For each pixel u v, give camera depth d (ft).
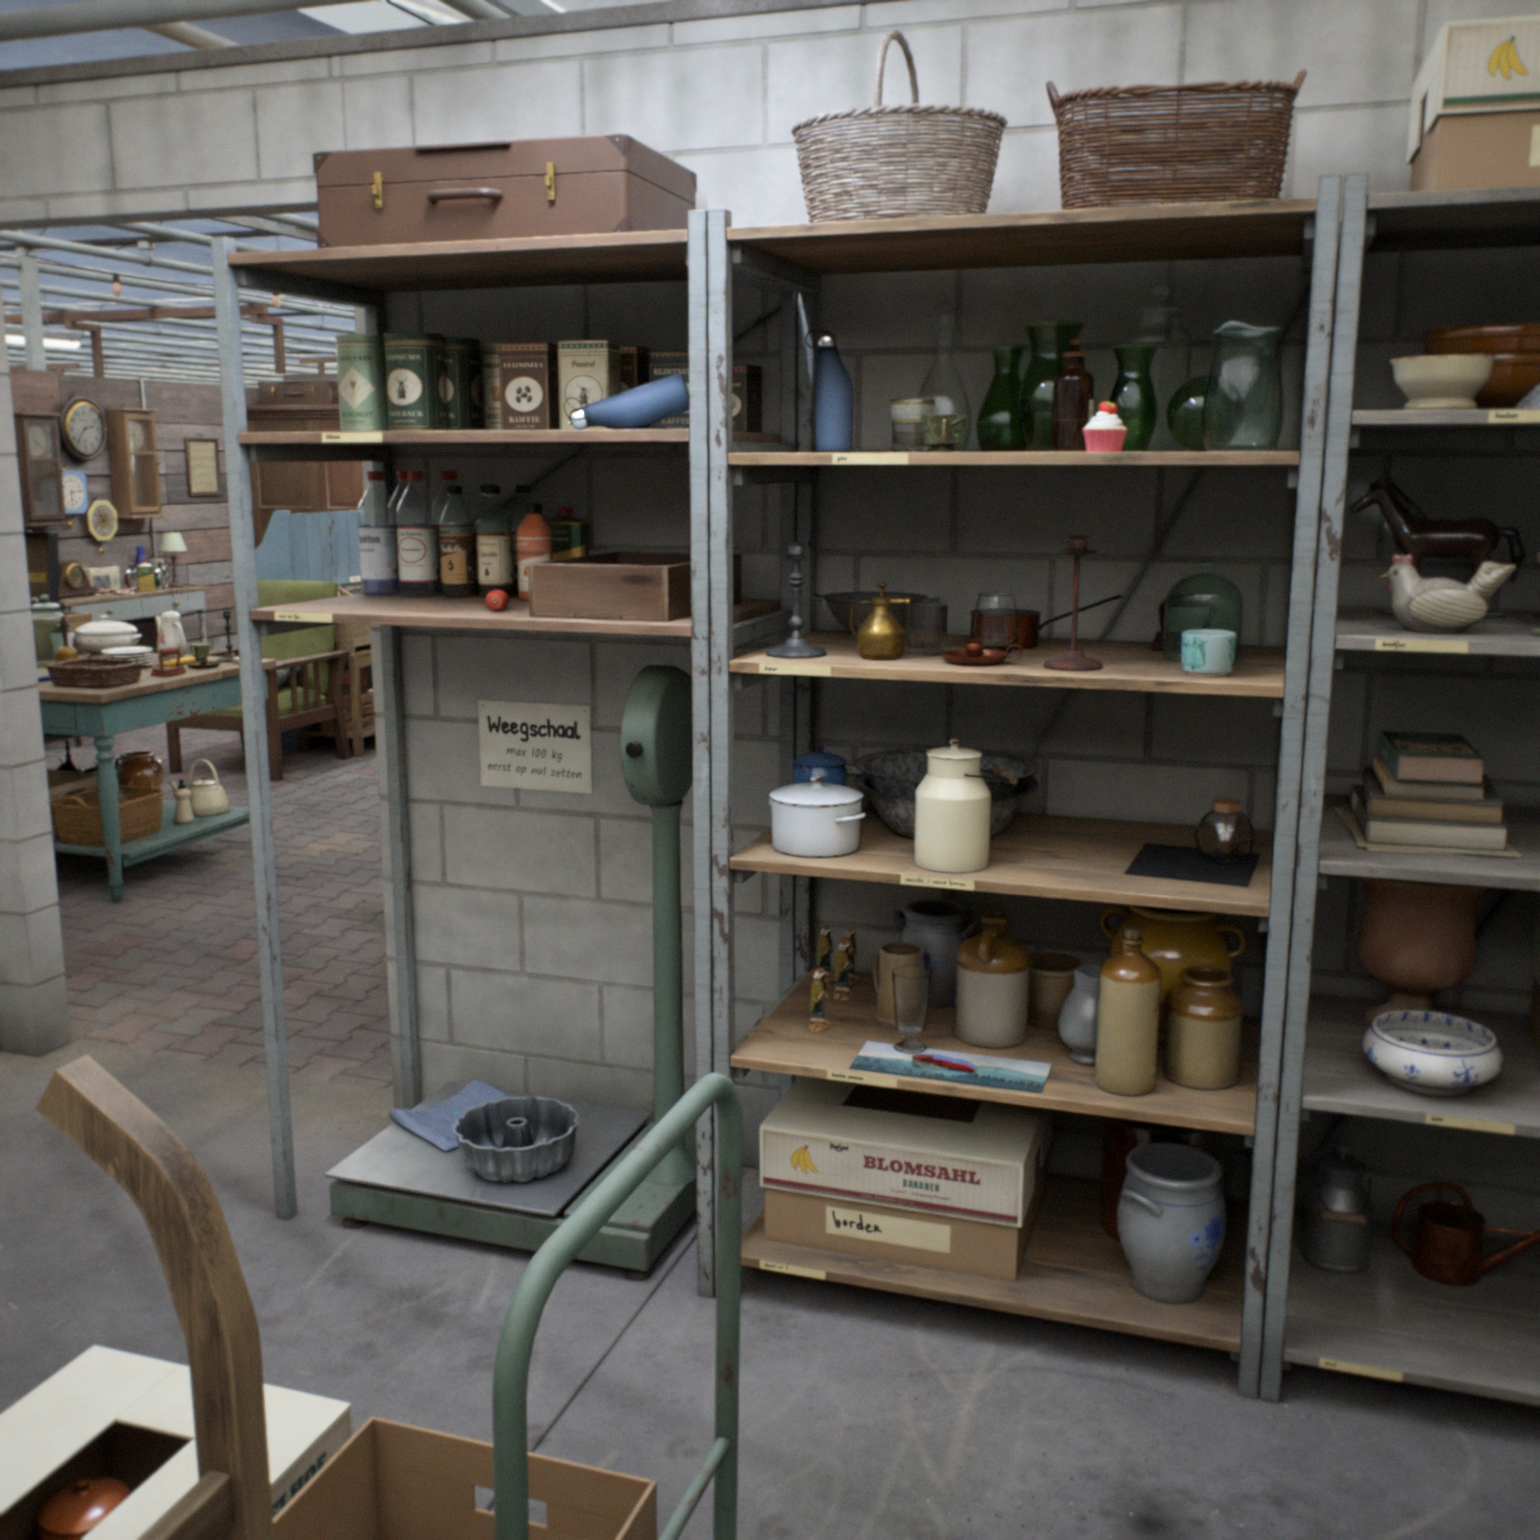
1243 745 9.725
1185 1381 8.793
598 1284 9.831
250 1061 13.515
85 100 11.609
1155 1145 9.259
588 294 10.589
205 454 33.177
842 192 9.285
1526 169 7.297
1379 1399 8.624
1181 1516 7.671
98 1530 5.603
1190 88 7.861
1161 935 9.292
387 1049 13.766
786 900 10.812
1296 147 9.001
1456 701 9.273
